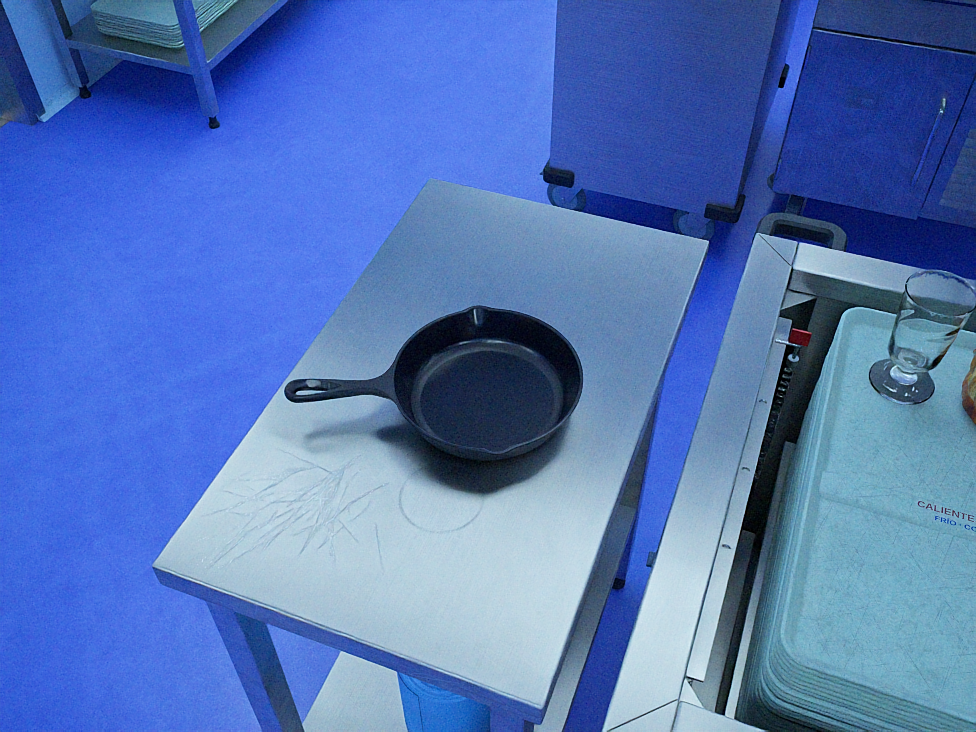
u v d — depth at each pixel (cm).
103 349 249.8
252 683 124.1
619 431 114.1
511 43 356.4
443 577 100.8
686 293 130.5
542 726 150.8
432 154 308.5
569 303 129.3
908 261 271.0
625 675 93.4
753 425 121.1
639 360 122.0
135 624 196.3
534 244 137.8
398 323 126.9
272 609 98.6
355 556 102.7
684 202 259.2
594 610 164.4
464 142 313.0
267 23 367.8
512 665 94.1
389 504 107.2
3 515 214.8
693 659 99.8
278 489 108.7
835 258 135.2
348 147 311.5
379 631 96.7
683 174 253.3
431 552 102.9
